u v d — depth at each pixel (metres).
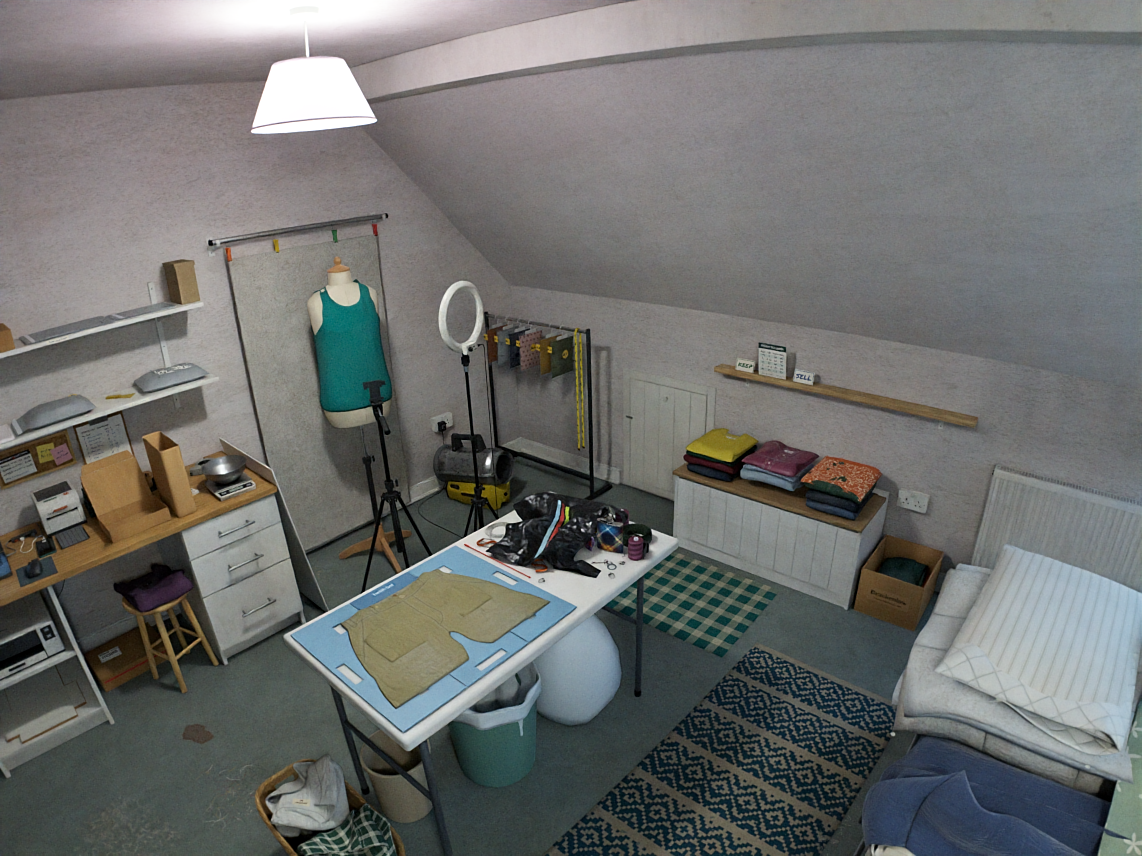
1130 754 1.211
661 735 2.443
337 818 1.815
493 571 2.202
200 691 2.672
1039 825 1.220
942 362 2.825
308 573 3.102
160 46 1.833
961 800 1.230
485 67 2.314
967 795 1.232
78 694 2.451
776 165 2.297
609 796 2.193
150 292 2.770
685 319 3.669
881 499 3.103
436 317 4.075
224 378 3.152
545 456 4.772
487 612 1.994
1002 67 1.491
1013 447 2.715
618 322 3.983
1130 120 1.398
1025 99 1.536
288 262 3.179
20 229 2.292
